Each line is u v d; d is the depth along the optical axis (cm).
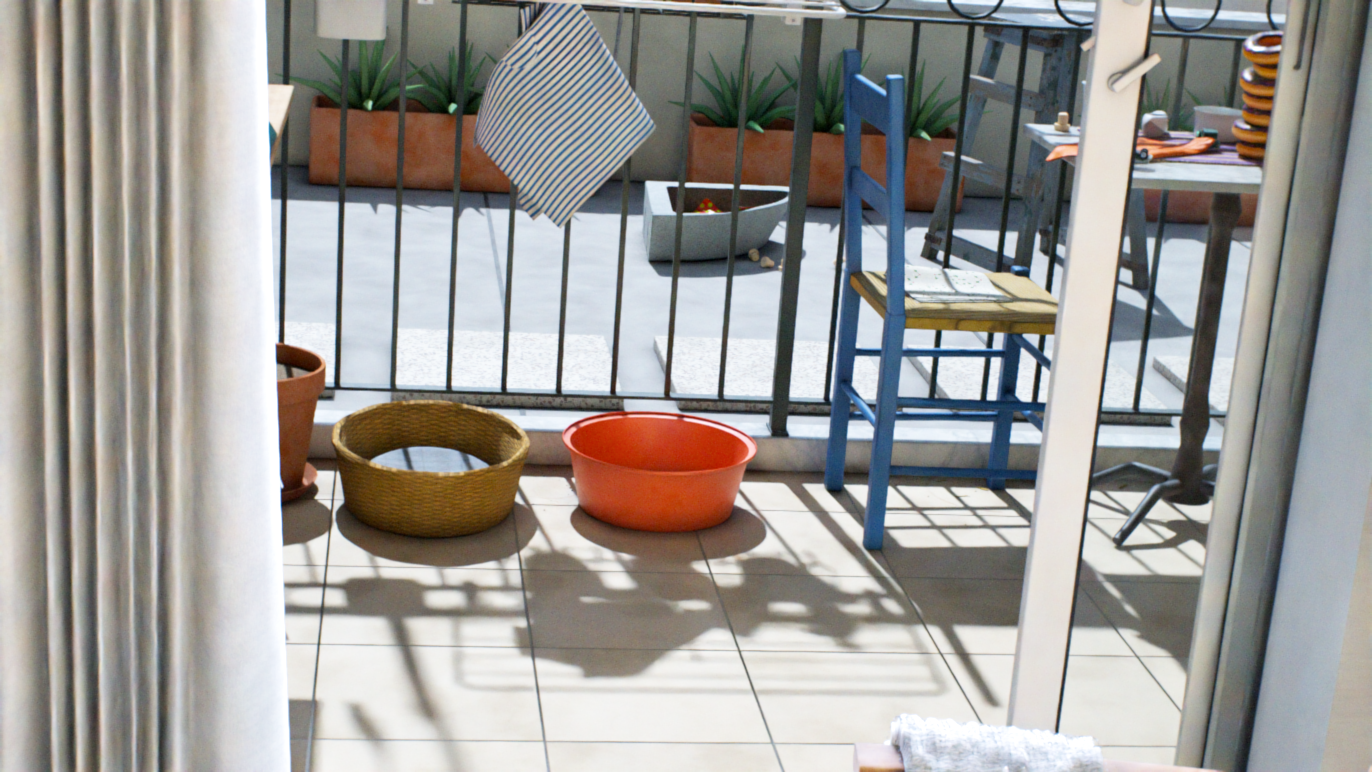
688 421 412.8
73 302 212.3
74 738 234.2
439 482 369.9
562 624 343.5
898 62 704.7
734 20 693.8
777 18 695.4
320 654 325.5
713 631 345.1
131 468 219.0
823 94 691.9
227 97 207.5
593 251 602.8
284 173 400.3
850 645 343.6
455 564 365.2
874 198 381.3
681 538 385.3
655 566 371.0
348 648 328.4
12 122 207.4
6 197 208.1
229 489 220.5
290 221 612.3
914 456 428.4
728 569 372.1
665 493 383.3
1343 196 256.9
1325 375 260.4
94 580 228.4
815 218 669.1
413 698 313.0
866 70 704.1
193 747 238.0
